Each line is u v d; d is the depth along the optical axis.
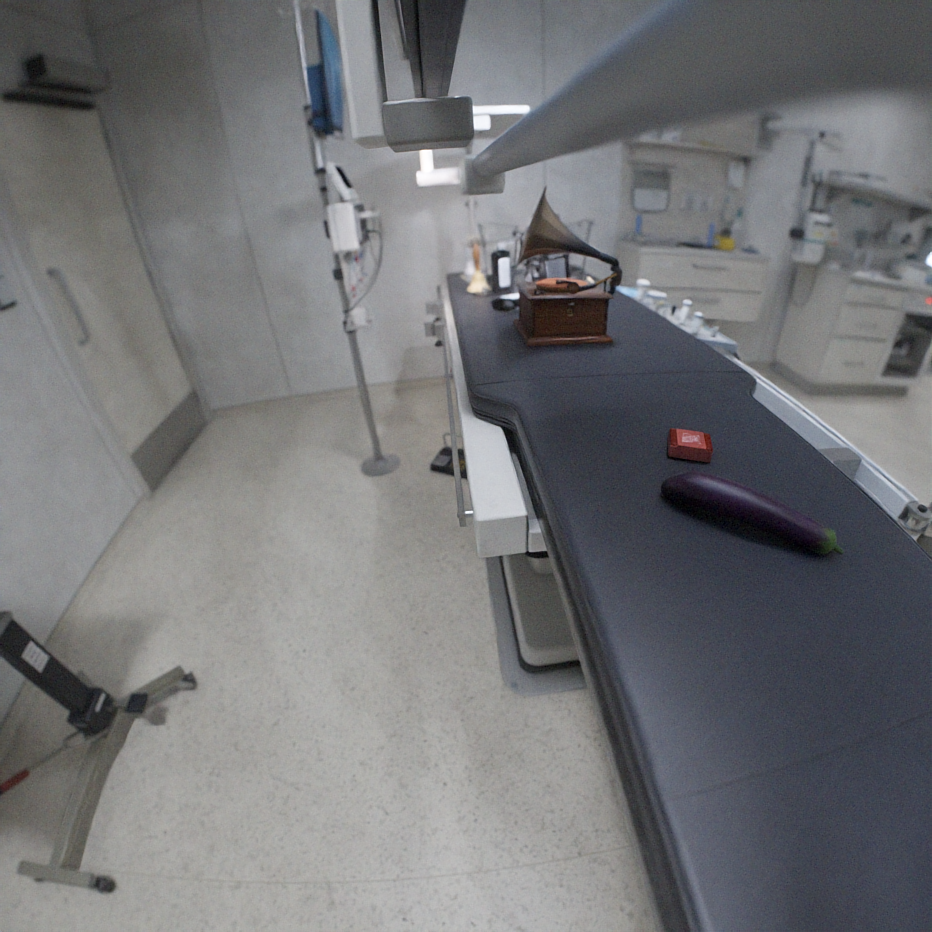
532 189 2.230
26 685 1.223
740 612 0.396
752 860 0.240
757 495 0.457
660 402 0.733
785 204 2.332
